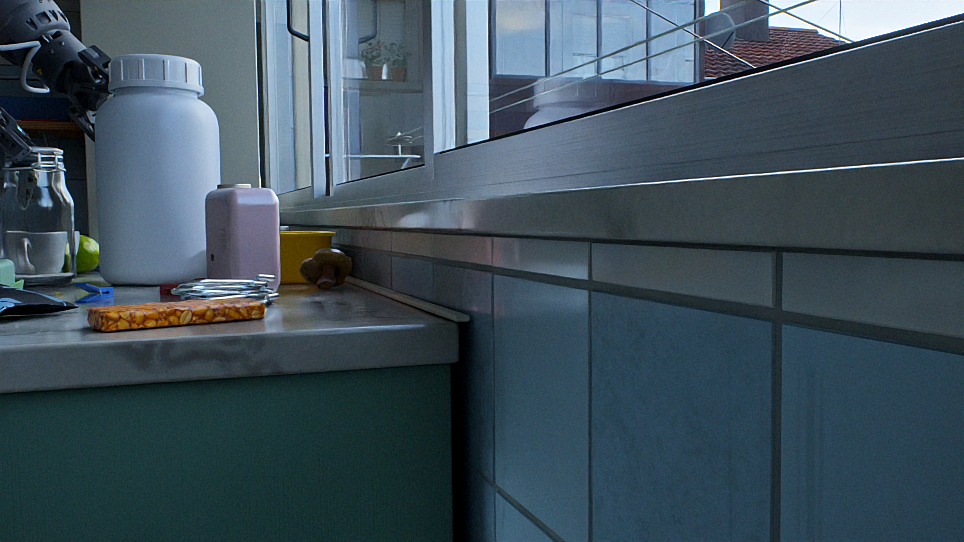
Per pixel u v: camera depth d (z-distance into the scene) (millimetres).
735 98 402
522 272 544
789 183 283
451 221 637
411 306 749
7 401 548
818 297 290
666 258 379
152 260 1003
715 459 349
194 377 574
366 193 1167
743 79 396
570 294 476
